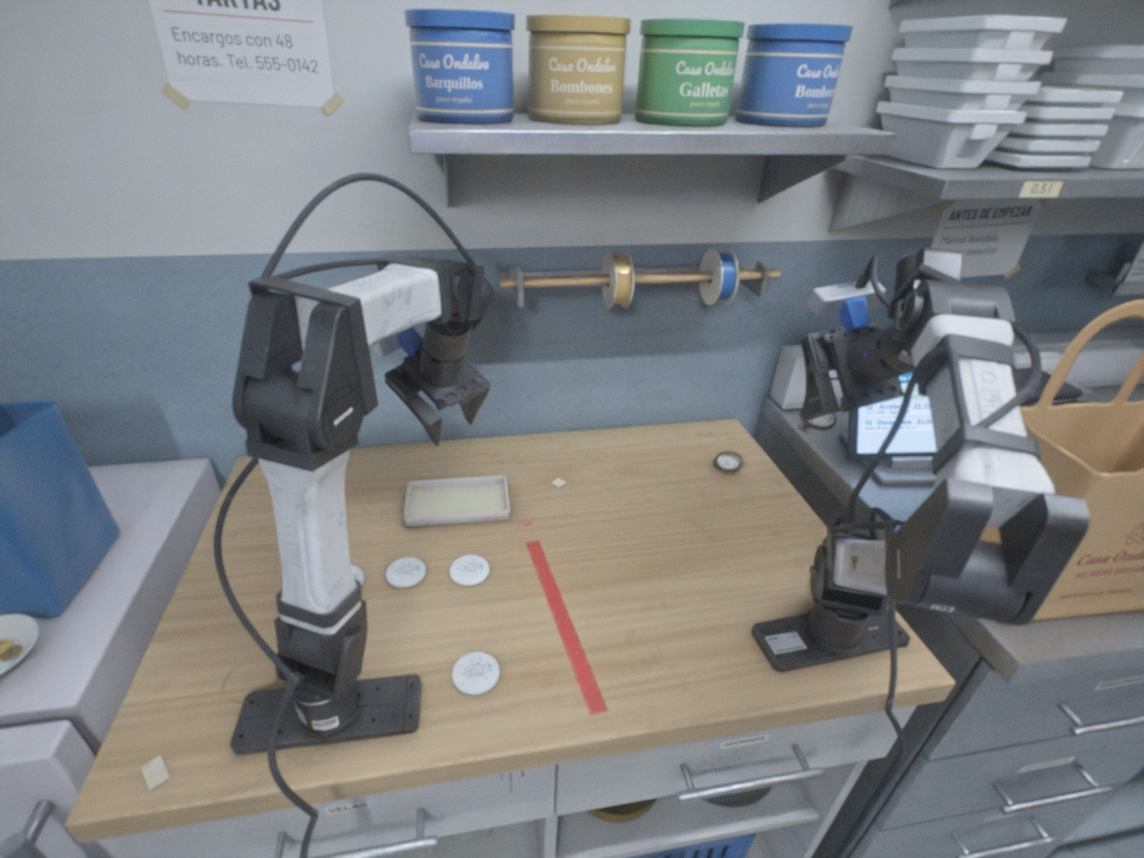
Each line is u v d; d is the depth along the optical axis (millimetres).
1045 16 936
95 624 775
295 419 488
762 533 955
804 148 739
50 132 797
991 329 515
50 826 703
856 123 975
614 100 743
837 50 744
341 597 596
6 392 973
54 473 786
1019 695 793
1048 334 1263
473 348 1075
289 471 516
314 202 538
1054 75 913
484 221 957
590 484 1053
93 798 597
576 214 977
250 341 499
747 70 788
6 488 703
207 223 889
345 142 863
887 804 955
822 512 1068
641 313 1095
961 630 782
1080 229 1161
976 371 490
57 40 748
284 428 497
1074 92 782
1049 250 1175
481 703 694
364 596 825
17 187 824
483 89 697
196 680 710
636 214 994
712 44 706
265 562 875
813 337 725
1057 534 413
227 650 746
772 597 842
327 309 482
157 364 991
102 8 739
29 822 654
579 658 749
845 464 1037
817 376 726
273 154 856
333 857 673
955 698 809
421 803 716
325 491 540
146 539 909
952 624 797
